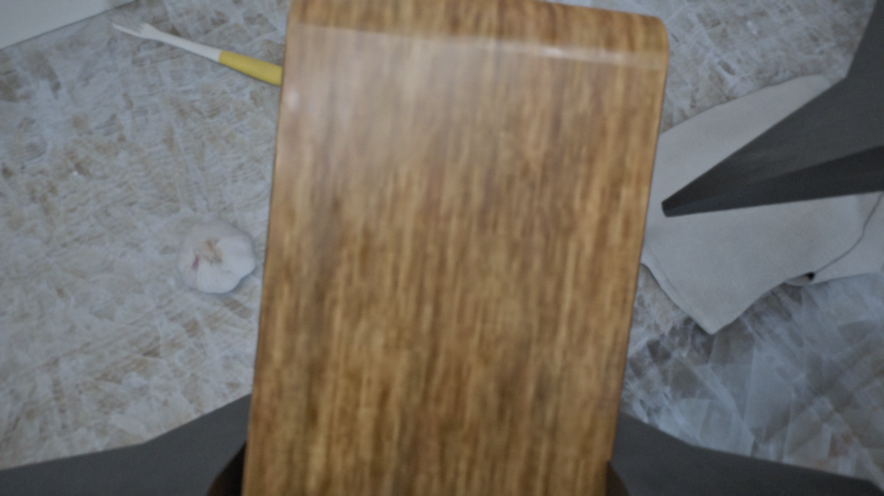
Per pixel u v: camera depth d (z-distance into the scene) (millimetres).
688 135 437
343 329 80
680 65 463
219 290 347
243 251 351
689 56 467
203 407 351
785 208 416
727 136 433
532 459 82
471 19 78
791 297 413
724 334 399
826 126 108
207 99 411
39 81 402
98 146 392
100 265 369
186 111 407
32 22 400
